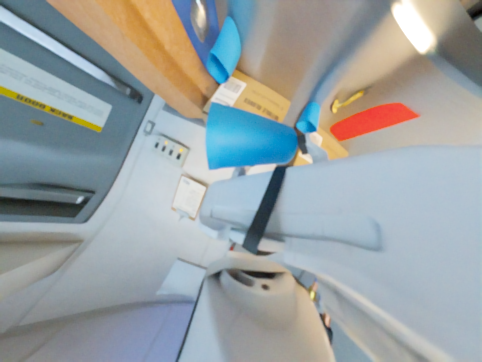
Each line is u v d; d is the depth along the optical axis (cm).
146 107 58.5
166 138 64.4
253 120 8.5
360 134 27.3
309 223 5.5
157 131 62.4
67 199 62.0
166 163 66.3
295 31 16.5
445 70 16.4
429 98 18.6
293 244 5.3
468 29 15.5
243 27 18.7
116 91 64.3
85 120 63.6
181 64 25.7
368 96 19.6
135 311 70.1
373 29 14.8
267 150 9.4
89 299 66.4
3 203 60.0
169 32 22.5
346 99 21.3
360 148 32.2
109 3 18.2
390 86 18.1
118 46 23.2
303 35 16.5
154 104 60.0
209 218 11.6
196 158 70.0
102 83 63.3
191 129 67.2
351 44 15.8
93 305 67.2
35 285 61.8
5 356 59.2
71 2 20.8
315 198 5.7
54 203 63.9
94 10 19.6
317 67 18.7
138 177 62.8
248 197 9.3
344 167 5.1
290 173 7.6
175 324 70.5
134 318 68.5
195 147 69.1
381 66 16.6
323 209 5.1
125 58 25.3
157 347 64.6
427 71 16.6
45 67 60.7
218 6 18.7
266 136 8.7
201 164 71.0
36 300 62.6
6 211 57.2
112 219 62.6
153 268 70.7
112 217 62.5
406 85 17.8
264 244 5.5
